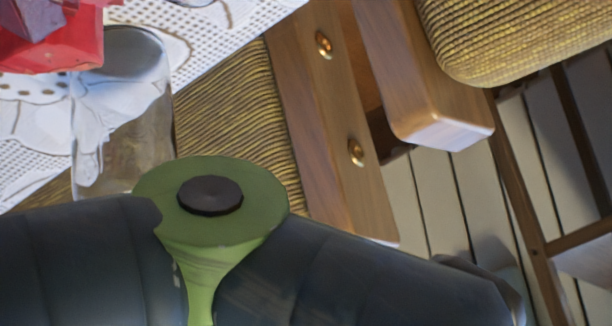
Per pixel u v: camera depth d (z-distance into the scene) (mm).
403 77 427
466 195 1633
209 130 594
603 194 1372
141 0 368
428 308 79
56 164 463
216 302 85
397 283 81
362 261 83
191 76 414
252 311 83
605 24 402
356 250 84
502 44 413
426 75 424
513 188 1144
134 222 84
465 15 418
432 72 430
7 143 440
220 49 401
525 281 1582
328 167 531
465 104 442
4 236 80
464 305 80
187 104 610
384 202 562
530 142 1575
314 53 562
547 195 1529
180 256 83
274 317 82
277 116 564
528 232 1119
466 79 426
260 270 83
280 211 87
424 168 1707
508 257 1547
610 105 1494
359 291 81
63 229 81
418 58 426
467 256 1599
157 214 85
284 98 554
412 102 423
